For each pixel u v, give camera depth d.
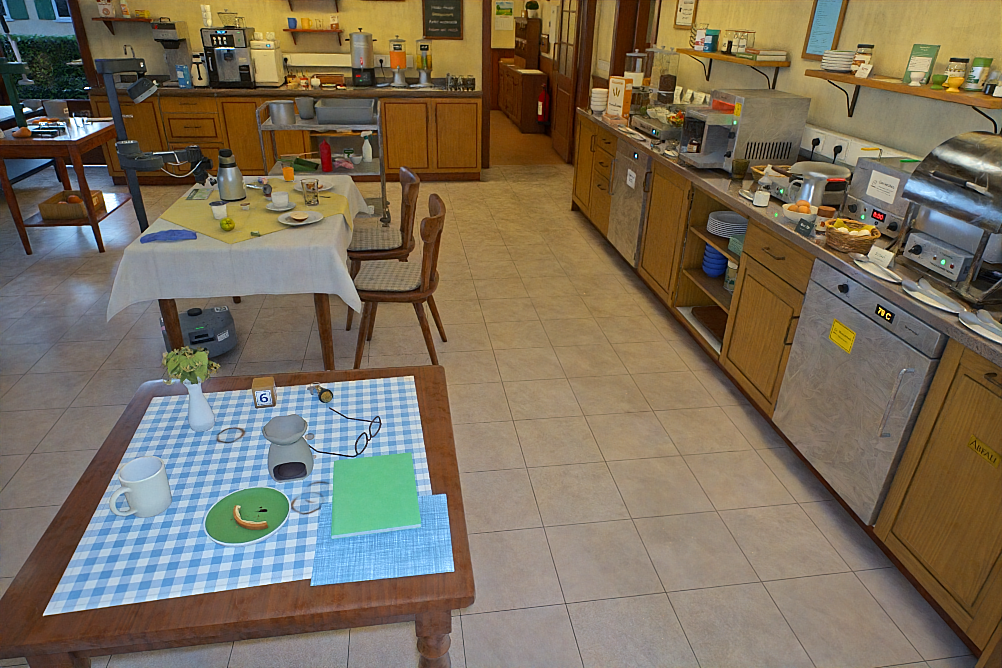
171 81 5.999
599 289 4.198
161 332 3.516
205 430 1.492
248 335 3.509
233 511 1.238
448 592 1.104
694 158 3.498
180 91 5.822
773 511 2.374
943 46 2.507
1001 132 2.275
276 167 4.769
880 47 2.833
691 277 3.481
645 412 2.935
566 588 2.037
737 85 4.038
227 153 3.085
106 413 2.826
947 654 1.860
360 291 2.960
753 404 2.998
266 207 3.025
